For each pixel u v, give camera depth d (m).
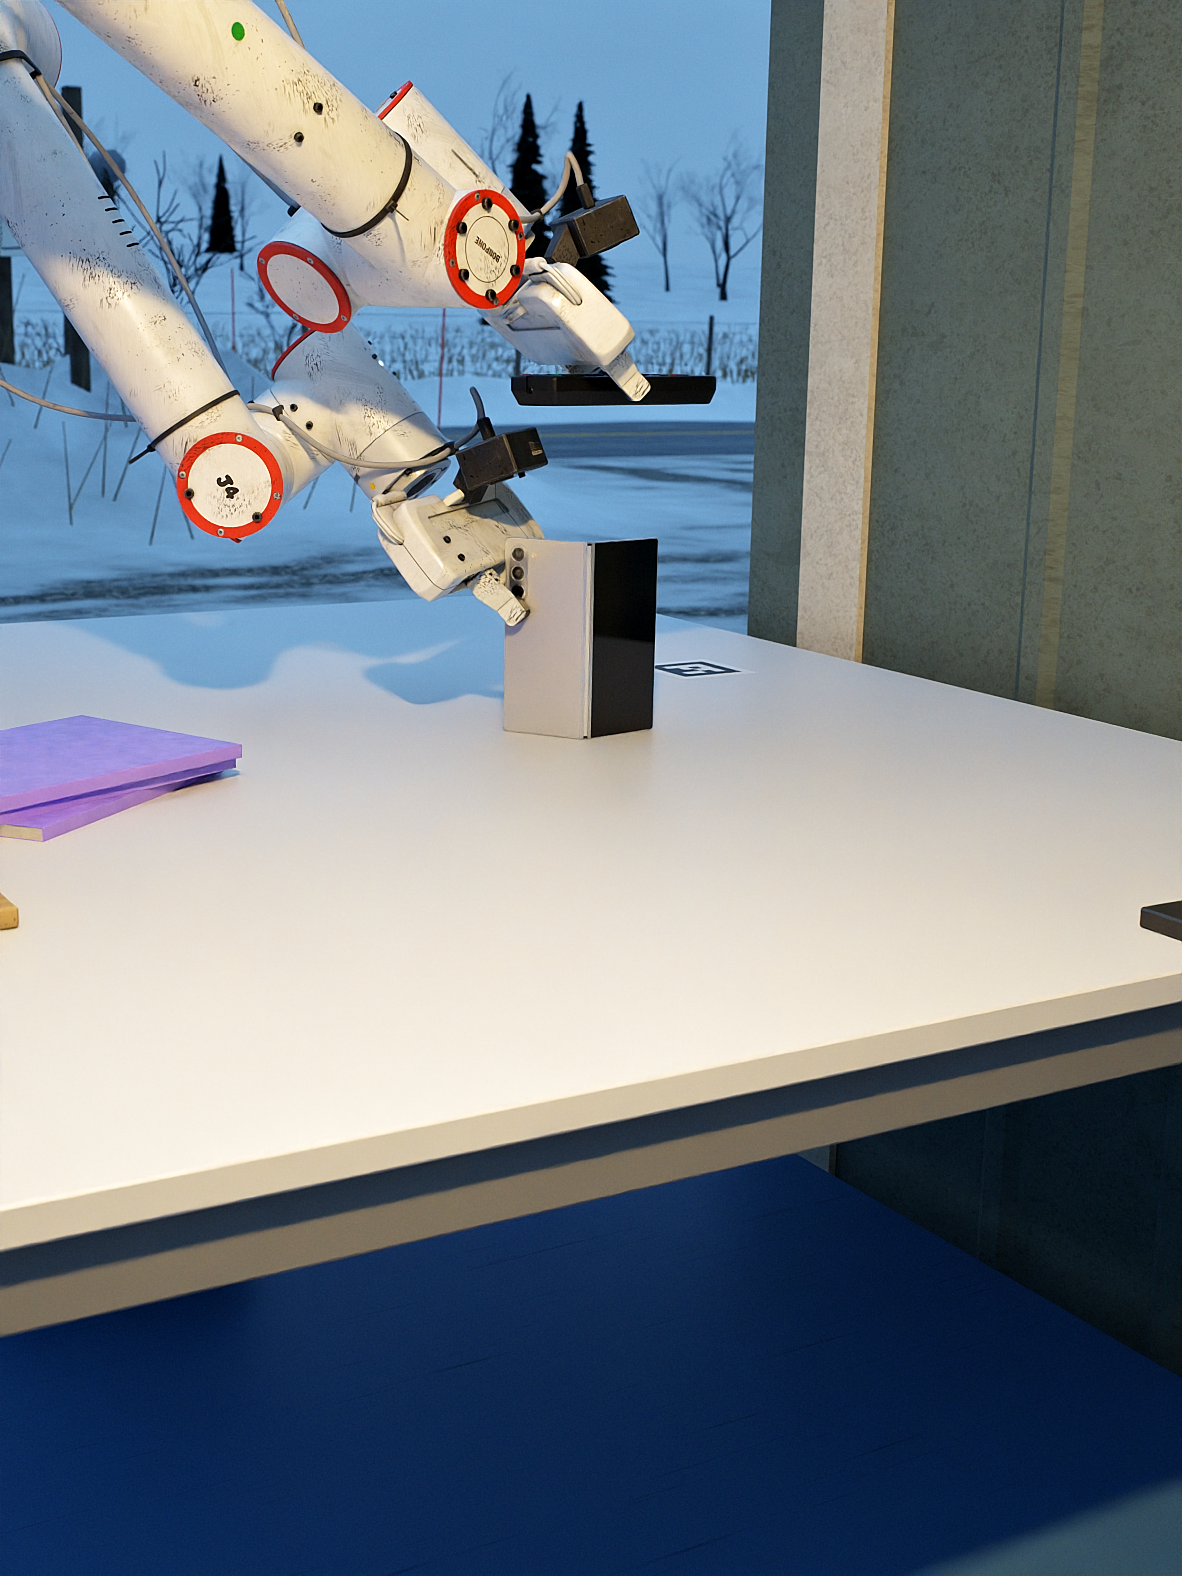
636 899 1.219
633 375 1.576
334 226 1.363
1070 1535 1.486
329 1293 1.829
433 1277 1.864
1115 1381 1.703
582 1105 0.920
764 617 2.258
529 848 1.329
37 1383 1.667
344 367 1.642
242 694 1.833
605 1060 0.956
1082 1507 1.521
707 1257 1.914
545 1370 1.704
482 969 1.084
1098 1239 1.917
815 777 1.549
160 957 1.093
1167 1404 1.669
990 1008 1.039
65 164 1.506
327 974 1.071
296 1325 1.771
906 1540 1.476
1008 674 1.946
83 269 1.513
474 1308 1.807
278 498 1.552
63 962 1.081
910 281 2.010
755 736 1.695
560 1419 1.629
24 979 1.053
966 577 1.983
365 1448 1.582
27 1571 1.419
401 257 1.387
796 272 2.148
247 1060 0.947
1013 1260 2.023
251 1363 1.705
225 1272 0.856
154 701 1.793
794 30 2.110
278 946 1.116
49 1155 0.837
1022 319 1.883
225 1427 1.607
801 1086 0.997
